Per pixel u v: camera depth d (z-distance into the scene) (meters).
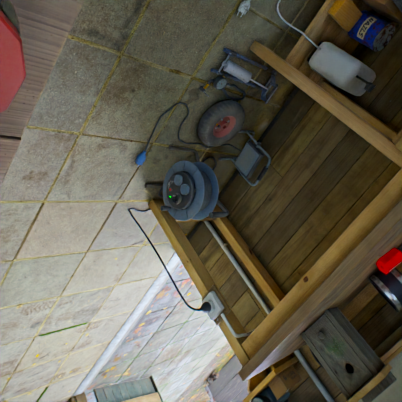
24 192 1.419
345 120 1.262
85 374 2.824
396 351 1.377
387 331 1.508
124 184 1.708
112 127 1.458
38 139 1.306
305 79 1.392
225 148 1.980
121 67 1.310
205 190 1.661
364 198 1.648
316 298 1.208
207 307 1.448
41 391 2.584
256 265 1.898
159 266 2.400
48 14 0.271
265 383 1.611
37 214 1.527
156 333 3.106
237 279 2.042
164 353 3.554
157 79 1.433
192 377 4.798
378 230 1.111
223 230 2.053
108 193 1.685
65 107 1.286
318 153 1.830
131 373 3.383
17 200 1.424
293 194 1.888
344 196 1.711
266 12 1.531
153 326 2.973
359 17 1.560
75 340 2.393
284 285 1.846
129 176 1.693
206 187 1.670
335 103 1.296
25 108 0.306
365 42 1.587
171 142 1.708
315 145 1.847
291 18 1.636
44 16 0.270
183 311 3.136
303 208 1.841
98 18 1.154
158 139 1.647
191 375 4.699
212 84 1.620
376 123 1.580
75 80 1.243
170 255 2.389
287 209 1.900
